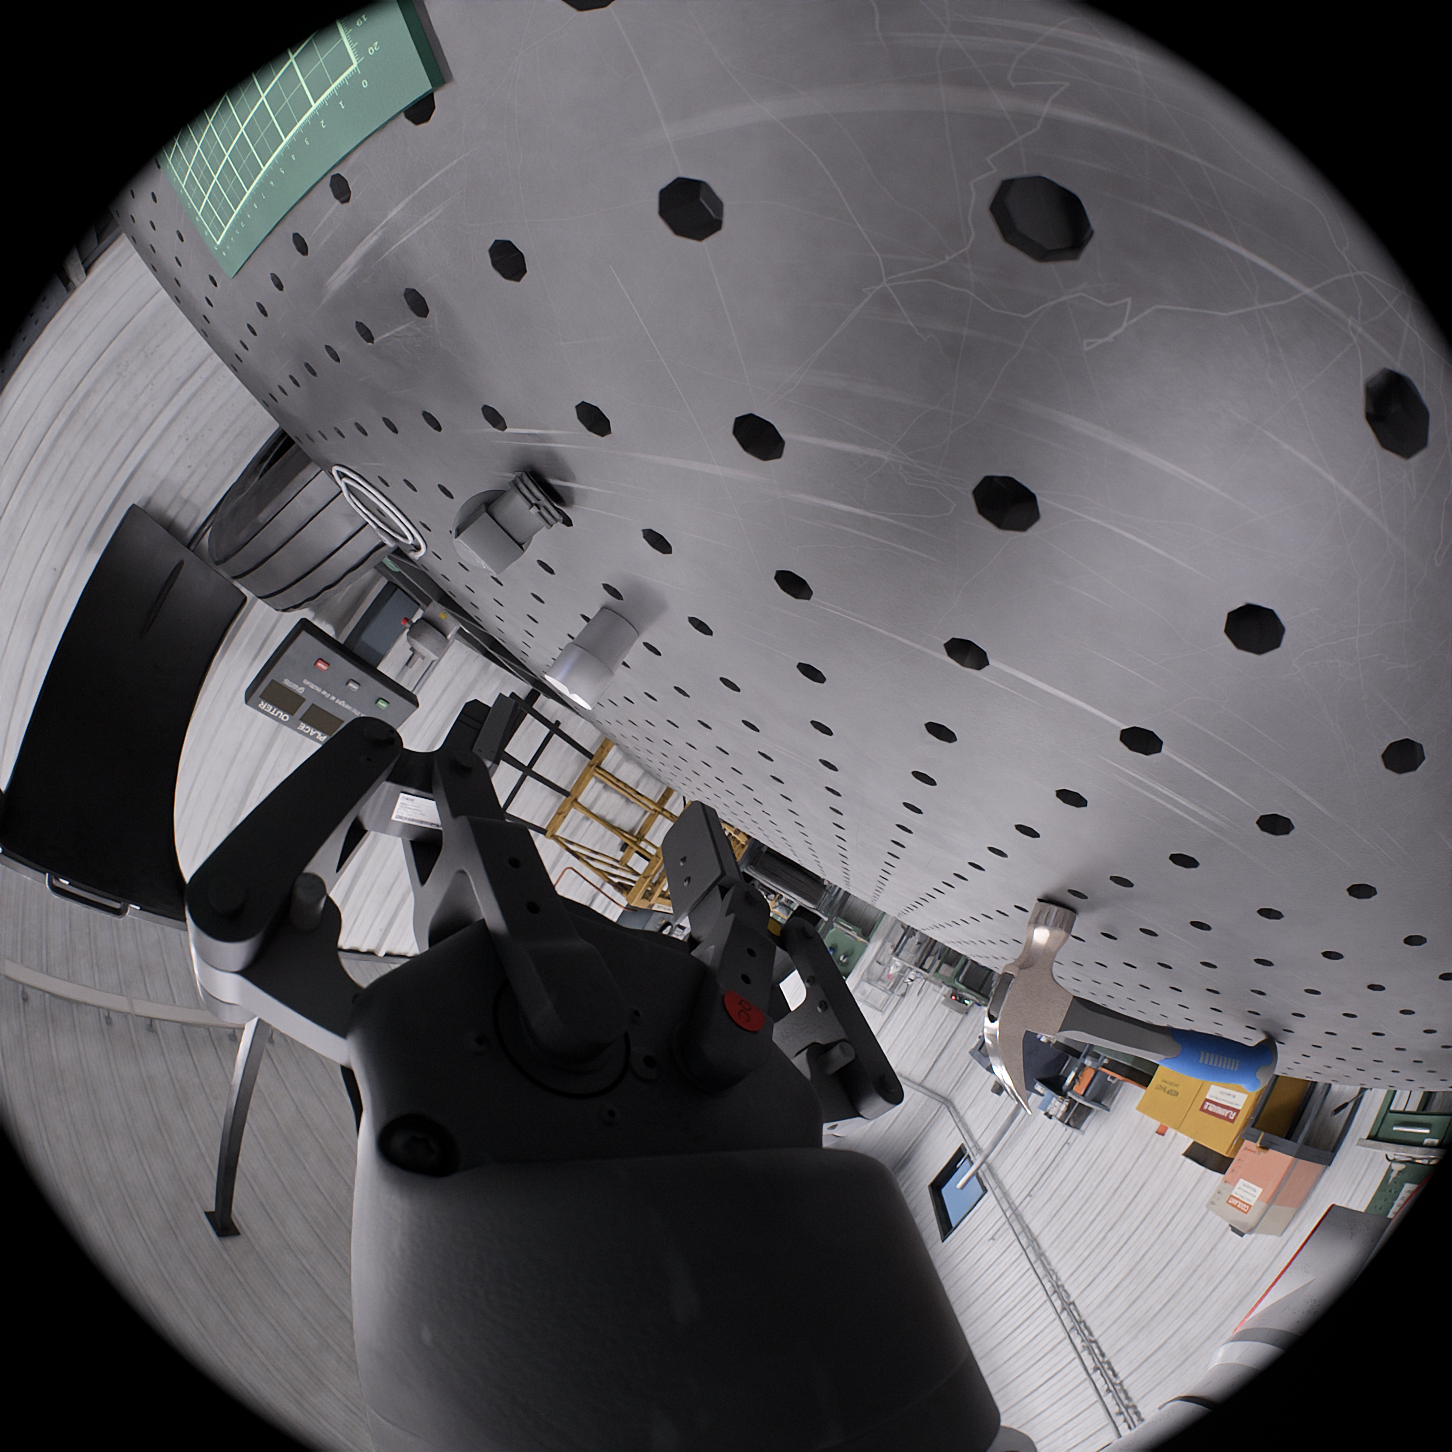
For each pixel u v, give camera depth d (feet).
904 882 1.569
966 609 0.342
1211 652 0.211
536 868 0.258
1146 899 0.548
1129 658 0.269
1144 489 0.170
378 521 1.213
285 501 1.205
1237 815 0.291
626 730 2.135
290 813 0.179
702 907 0.441
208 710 2.639
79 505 0.975
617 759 8.287
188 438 1.611
